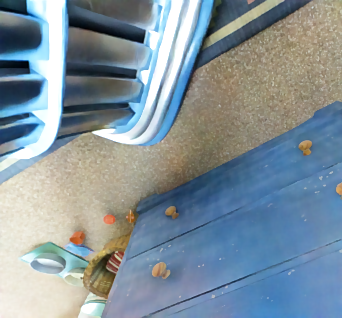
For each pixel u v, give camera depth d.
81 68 0.268
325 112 0.673
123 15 0.262
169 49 0.378
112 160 0.706
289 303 0.329
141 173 0.755
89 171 0.718
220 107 0.651
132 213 0.861
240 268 0.415
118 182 0.763
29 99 0.193
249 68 0.595
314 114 0.696
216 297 0.396
